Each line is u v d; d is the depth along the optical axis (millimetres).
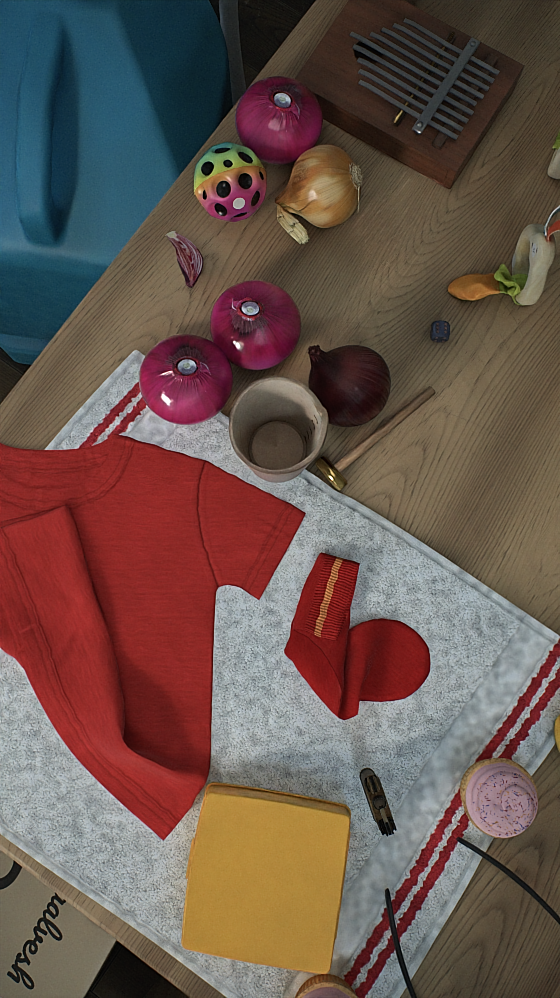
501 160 852
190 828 735
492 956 720
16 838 735
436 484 793
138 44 1112
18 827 737
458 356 816
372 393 744
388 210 844
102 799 741
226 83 1220
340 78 832
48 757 747
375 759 744
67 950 1020
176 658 760
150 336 821
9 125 1142
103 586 772
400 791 739
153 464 792
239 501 785
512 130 858
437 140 813
